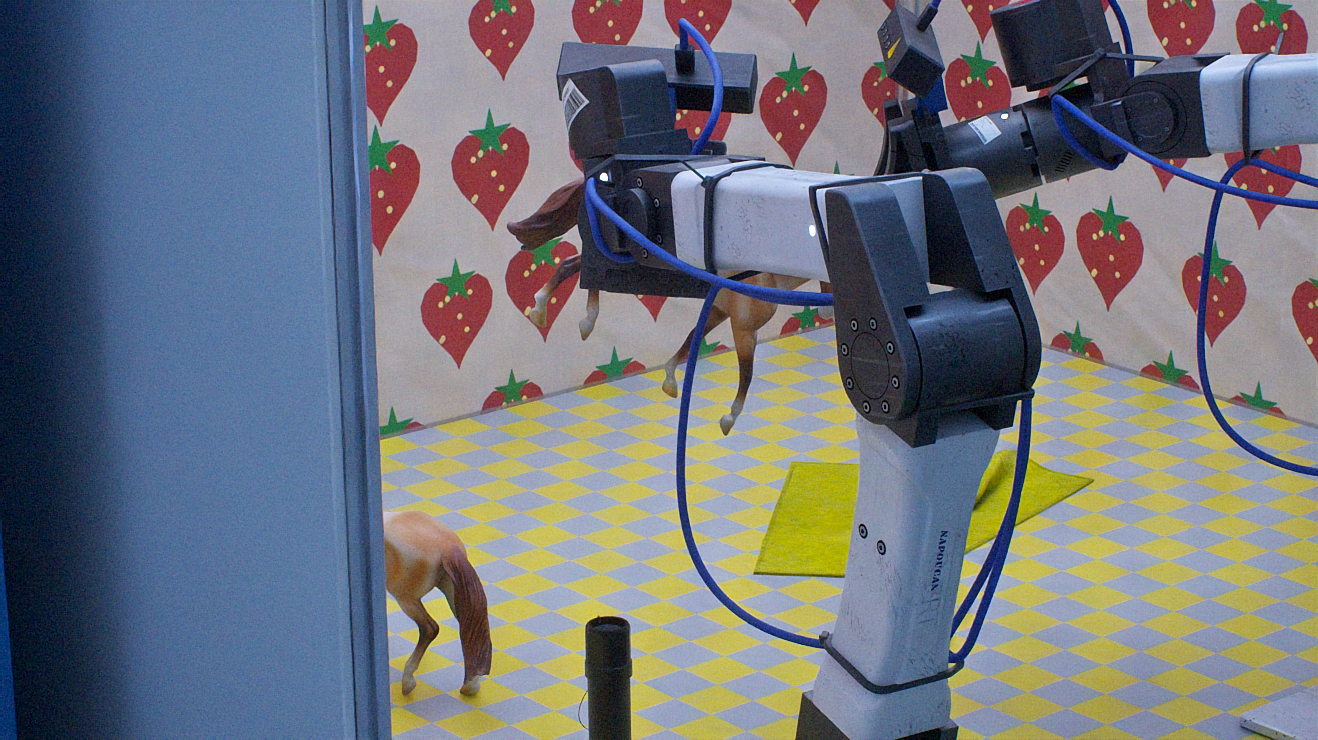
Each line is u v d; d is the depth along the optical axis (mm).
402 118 2842
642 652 2430
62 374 1650
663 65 2136
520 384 2987
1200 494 2738
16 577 1734
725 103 2135
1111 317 3061
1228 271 2938
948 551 1842
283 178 1456
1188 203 2959
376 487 1489
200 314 1534
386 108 2829
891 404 1774
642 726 2301
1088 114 2257
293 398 1486
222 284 1514
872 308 1774
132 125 1549
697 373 3074
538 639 2457
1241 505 2711
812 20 3112
